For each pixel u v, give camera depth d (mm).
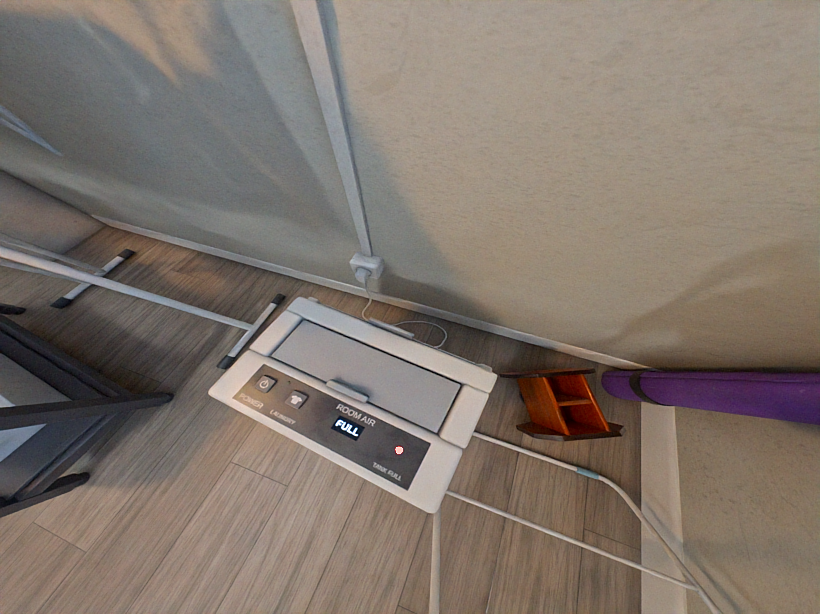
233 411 724
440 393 298
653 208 242
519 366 782
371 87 215
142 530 595
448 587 543
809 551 384
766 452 469
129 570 561
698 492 532
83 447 580
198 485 637
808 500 405
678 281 330
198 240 908
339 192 372
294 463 659
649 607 514
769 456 464
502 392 744
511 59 170
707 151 185
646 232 271
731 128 169
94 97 338
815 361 413
